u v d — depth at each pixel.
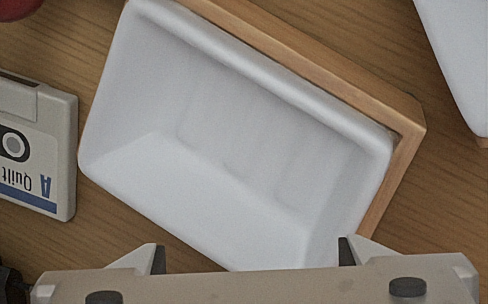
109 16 0.510
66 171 0.544
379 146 0.418
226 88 0.469
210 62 0.465
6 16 0.445
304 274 0.206
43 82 0.543
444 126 0.458
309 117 0.457
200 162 0.488
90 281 0.207
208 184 0.485
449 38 0.390
